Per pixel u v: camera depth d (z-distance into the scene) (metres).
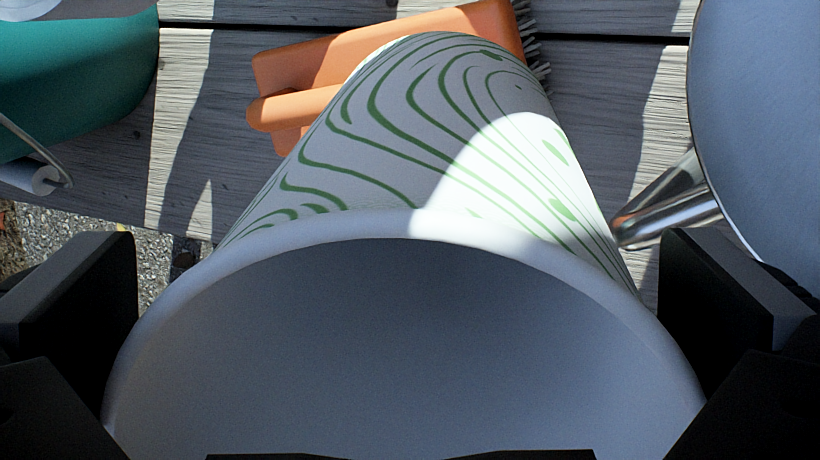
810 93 0.323
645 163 0.422
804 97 0.317
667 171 0.320
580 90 0.432
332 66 0.457
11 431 0.063
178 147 0.598
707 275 0.115
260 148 0.557
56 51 0.516
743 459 0.059
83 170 0.660
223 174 0.580
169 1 0.574
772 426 0.064
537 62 0.439
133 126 0.619
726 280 0.110
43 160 0.685
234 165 0.573
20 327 0.097
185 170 0.599
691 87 0.234
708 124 0.244
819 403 0.067
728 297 0.108
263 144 0.555
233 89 0.559
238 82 0.555
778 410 0.066
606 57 0.422
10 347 0.097
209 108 0.574
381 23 0.443
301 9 0.516
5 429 0.063
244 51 0.547
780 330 0.099
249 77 0.549
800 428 0.063
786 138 0.290
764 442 0.061
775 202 0.261
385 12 0.485
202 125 0.581
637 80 0.416
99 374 0.118
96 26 0.538
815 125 0.312
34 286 0.107
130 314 0.131
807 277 0.239
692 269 0.121
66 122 0.552
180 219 0.612
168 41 0.582
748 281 0.109
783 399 0.068
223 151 0.575
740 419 0.065
